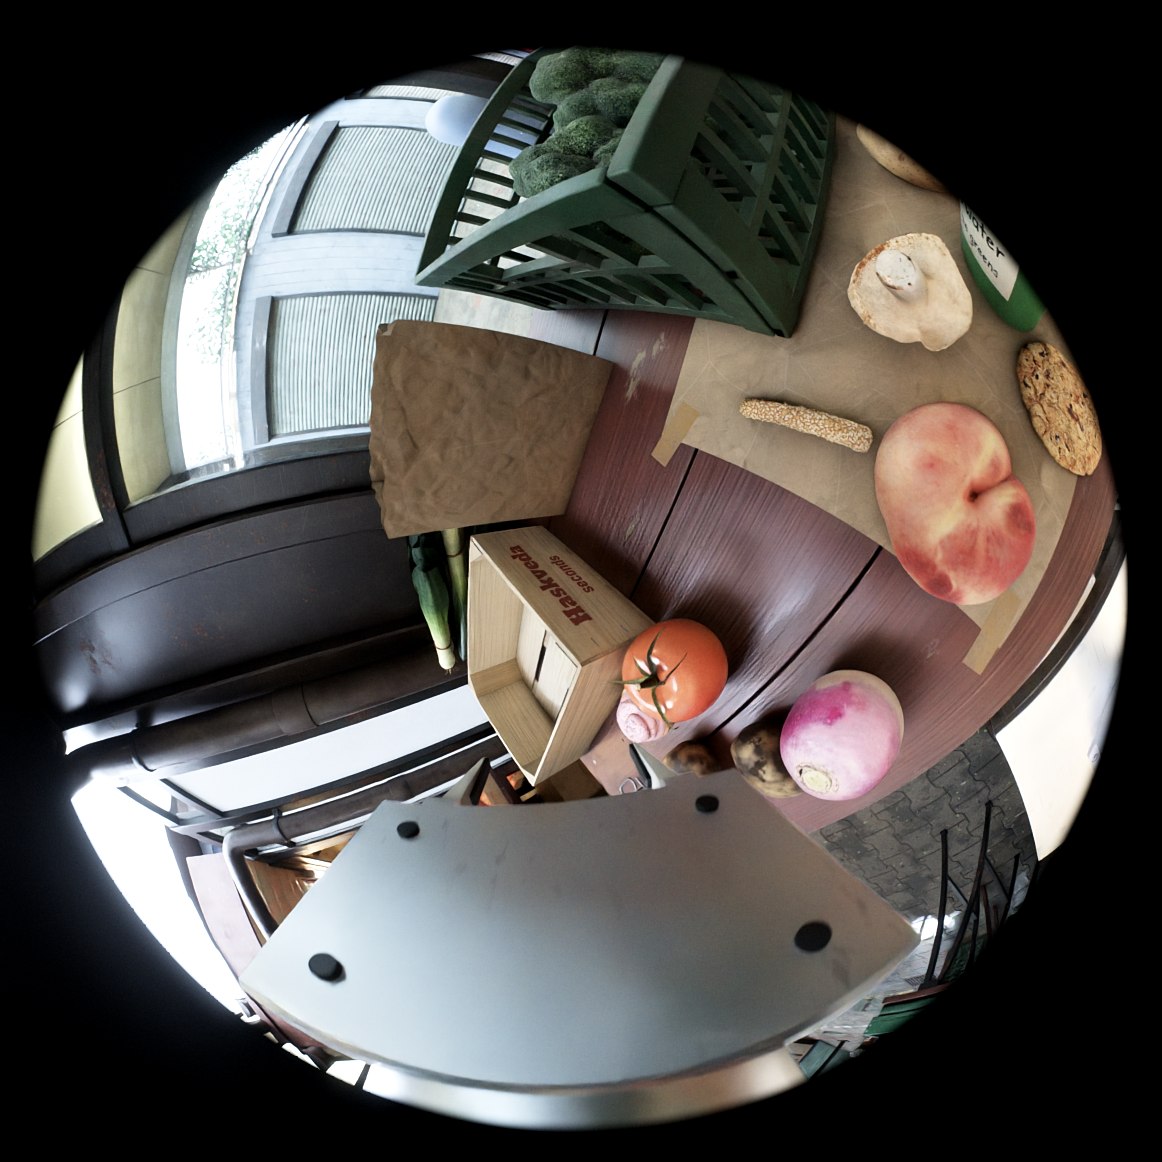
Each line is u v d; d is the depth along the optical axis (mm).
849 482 144
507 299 250
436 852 52
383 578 531
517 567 319
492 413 228
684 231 66
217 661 346
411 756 964
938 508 69
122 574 130
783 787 175
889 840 596
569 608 286
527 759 436
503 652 522
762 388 169
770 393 166
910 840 517
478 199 148
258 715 365
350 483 383
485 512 296
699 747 258
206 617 302
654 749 338
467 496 271
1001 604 73
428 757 1012
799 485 171
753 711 232
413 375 171
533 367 219
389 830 57
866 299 82
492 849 55
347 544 444
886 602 140
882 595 142
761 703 225
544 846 56
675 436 233
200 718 286
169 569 206
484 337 179
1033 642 50
